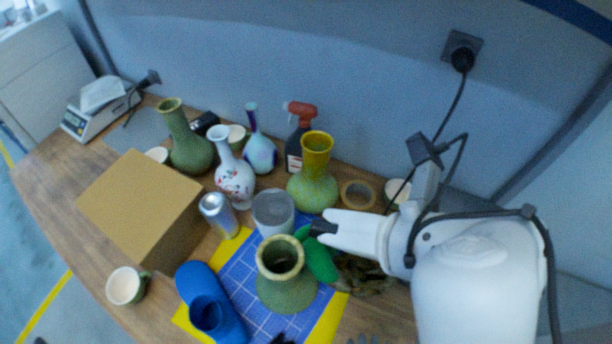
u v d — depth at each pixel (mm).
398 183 684
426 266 118
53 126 947
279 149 823
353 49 502
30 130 836
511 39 335
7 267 1159
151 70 905
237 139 837
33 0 899
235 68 701
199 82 830
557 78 329
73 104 835
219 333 385
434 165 253
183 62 785
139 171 547
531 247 113
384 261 231
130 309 472
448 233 180
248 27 572
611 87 255
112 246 569
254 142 656
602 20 220
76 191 677
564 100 345
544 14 276
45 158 770
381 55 483
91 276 508
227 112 889
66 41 853
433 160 249
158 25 696
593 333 297
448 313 95
